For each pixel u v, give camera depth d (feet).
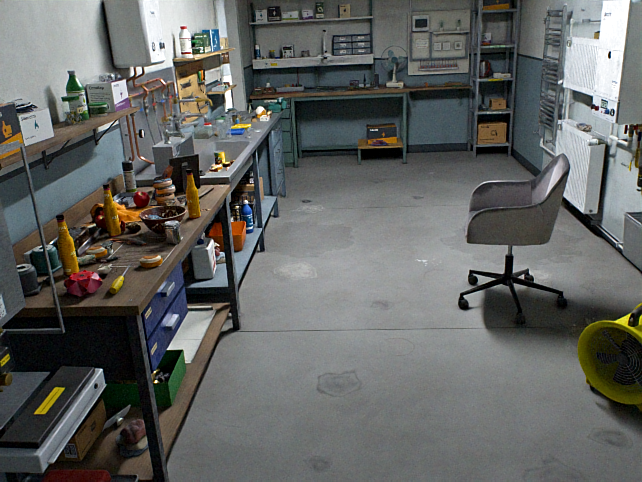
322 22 24.423
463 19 23.945
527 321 11.521
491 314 11.857
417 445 8.364
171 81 14.153
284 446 8.482
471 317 11.782
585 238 15.468
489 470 7.841
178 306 7.944
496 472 7.801
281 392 9.720
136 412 8.531
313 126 25.910
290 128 24.194
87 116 8.933
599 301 12.149
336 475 7.893
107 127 10.568
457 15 23.907
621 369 8.868
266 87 24.367
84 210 9.468
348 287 13.376
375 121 25.679
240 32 22.811
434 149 25.944
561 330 11.137
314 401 9.447
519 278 12.203
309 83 25.293
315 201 19.822
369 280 13.674
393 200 19.489
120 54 10.706
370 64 24.880
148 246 8.049
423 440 8.456
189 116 13.569
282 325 11.858
